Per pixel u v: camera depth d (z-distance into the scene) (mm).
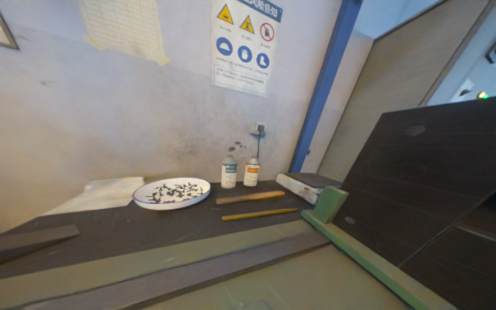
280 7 490
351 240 219
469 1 432
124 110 481
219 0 427
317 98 657
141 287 140
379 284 182
